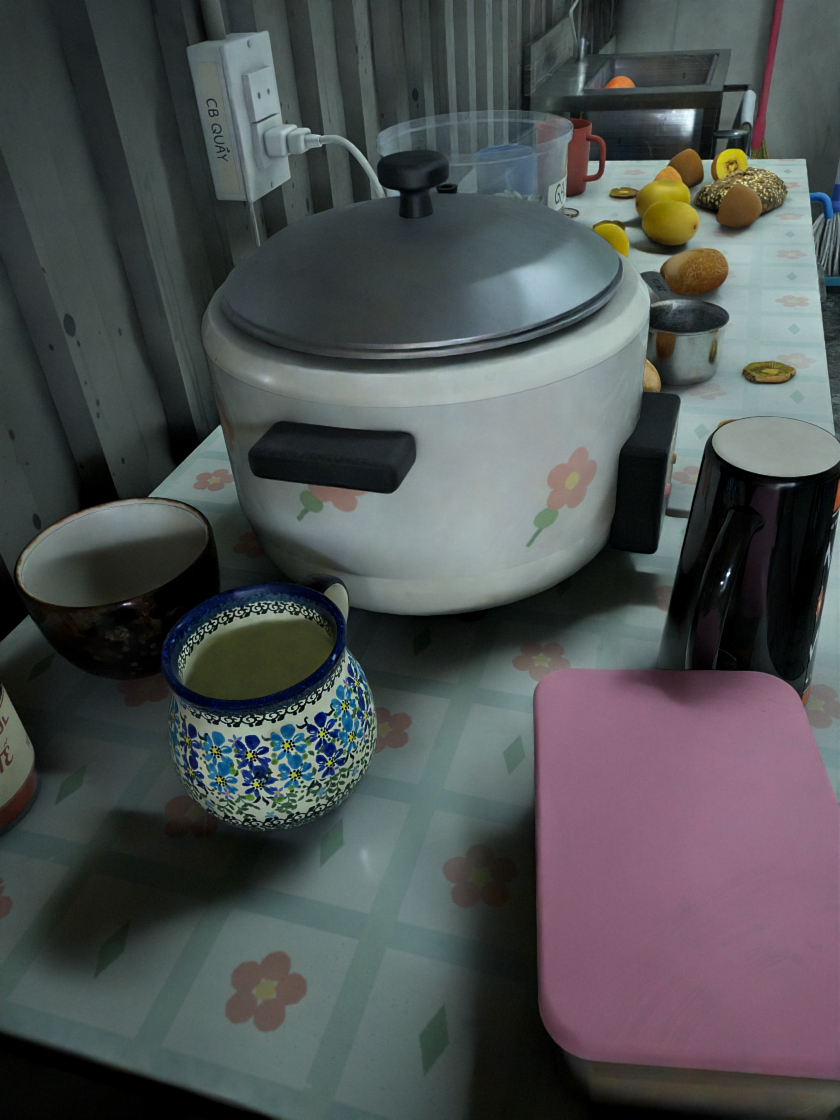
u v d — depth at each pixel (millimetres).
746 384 793
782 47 2964
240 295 491
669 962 305
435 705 502
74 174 655
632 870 334
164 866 429
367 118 1103
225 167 777
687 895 324
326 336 444
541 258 467
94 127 661
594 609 560
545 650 532
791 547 408
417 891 408
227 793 400
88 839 444
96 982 385
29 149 582
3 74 556
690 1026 288
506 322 440
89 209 674
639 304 493
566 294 459
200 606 431
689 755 376
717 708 396
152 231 715
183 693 383
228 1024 366
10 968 393
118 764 483
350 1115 336
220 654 457
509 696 504
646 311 498
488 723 488
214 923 403
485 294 445
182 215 790
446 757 471
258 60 769
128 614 475
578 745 384
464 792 452
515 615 560
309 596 434
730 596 400
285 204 925
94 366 667
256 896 412
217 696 473
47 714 517
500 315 441
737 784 362
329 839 434
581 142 1269
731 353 847
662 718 393
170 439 813
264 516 527
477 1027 358
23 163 579
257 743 389
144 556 575
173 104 759
